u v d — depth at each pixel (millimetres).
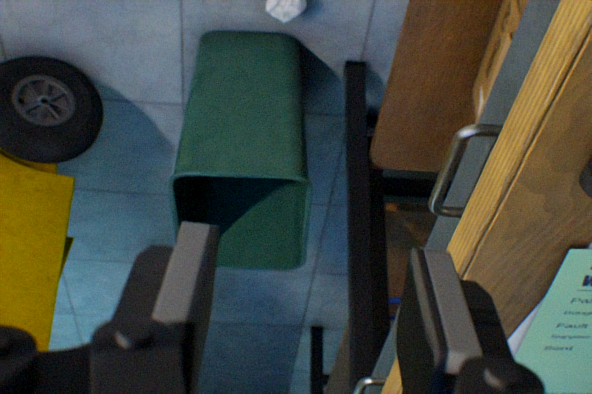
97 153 1733
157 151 1723
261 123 1321
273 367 2599
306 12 1406
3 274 1304
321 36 1450
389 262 1660
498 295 553
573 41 367
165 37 1459
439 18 1133
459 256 530
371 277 1269
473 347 135
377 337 1374
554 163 436
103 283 2184
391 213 1519
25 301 1296
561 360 624
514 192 457
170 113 1625
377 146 1361
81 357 128
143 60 1507
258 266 1483
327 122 1637
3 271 1307
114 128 1665
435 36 1160
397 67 1211
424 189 1541
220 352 2517
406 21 1143
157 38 1462
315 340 2339
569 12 374
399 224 1548
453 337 137
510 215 476
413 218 1531
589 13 353
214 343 2467
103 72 1535
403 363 162
